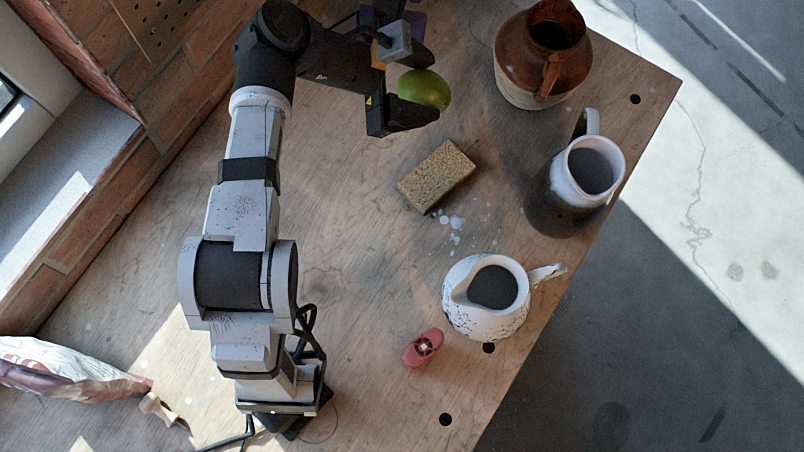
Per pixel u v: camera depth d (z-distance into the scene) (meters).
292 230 0.957
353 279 0.939
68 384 0.664
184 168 0.981
